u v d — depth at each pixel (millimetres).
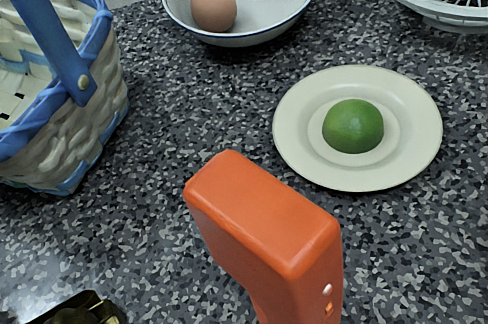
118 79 369
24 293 341
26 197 387
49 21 262
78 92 304
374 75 392
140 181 381
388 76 389
